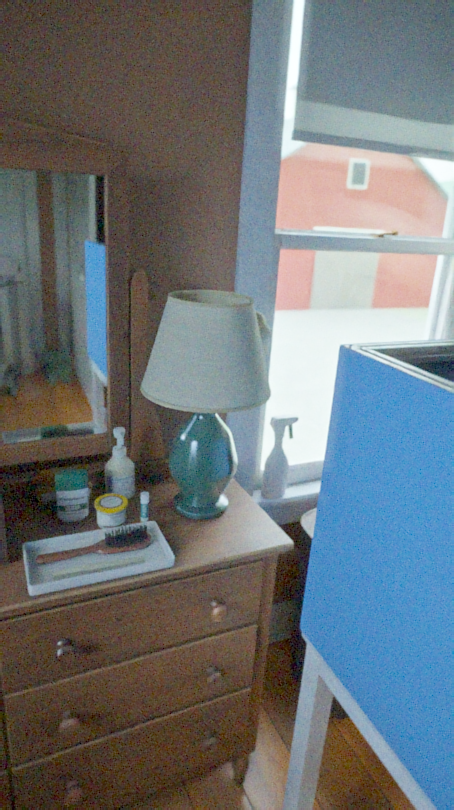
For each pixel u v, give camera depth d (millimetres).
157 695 1170
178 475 1177
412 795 795
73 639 1025
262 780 1464
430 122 1460
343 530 871
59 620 996
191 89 1215
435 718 713
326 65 1286
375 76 1348
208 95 1234
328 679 983
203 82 1220
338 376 847
